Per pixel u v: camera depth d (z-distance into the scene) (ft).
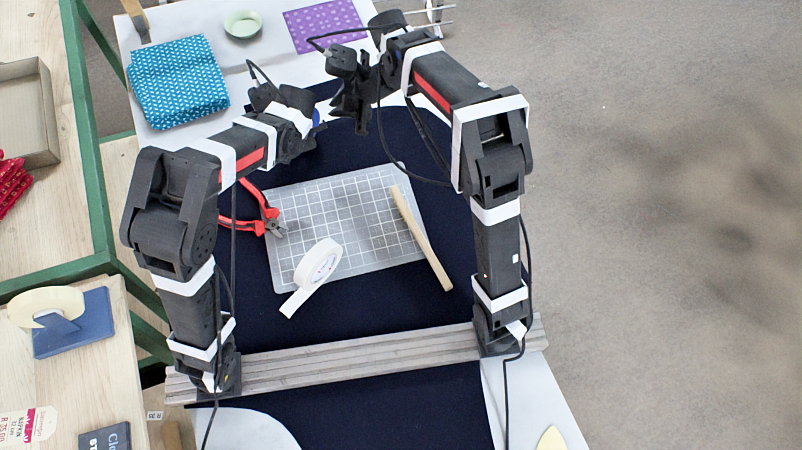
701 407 5.492
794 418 5.470
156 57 3.996
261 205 3.501
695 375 5.633
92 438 2.756
